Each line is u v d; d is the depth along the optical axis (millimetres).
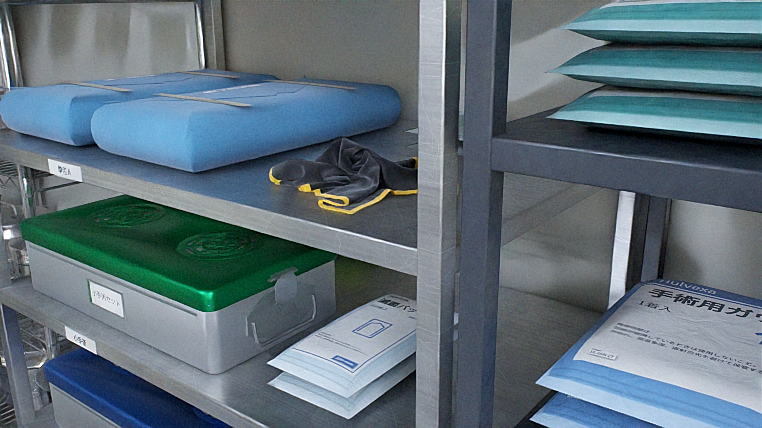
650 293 839
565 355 722
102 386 1313
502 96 605
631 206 1127
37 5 2180
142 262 1098
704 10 549
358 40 1438
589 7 1132
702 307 800
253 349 1083
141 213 1342
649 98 591
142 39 1889
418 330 707
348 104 1176
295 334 1162
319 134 1133
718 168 498
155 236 1216
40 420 1450
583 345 726
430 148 644
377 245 716
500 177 629
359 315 1093
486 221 626
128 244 1178
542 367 1053
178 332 1061
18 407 1430
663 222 1101
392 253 706
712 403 627
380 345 999
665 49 584
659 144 569
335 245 754
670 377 656
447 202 659
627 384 668
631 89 611
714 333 739
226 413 964
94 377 1344
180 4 1757
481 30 584
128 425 1227
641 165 530
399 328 1049
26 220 1309
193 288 1004
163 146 970
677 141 580
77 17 2058
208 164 974
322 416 935
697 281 1130
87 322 1211
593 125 609
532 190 885
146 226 1269
